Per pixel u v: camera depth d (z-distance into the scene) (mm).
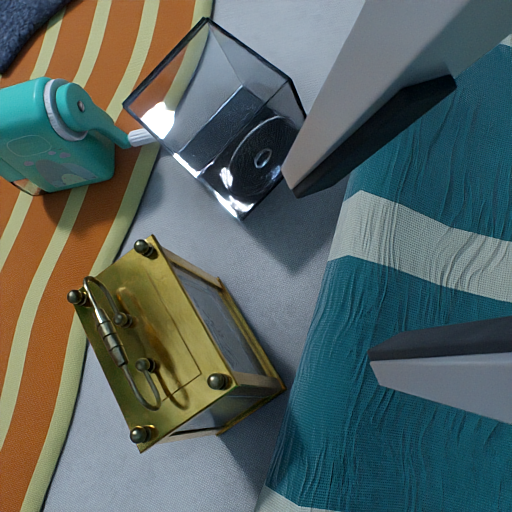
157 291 244
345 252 259
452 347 63
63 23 453
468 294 277
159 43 409
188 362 229
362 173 266
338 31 362
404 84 54
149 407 209
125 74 413
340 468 245
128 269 253
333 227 325
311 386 252
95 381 351
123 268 254
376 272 259
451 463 261
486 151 291
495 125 294
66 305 372
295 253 329
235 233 347
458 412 266
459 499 258
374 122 61
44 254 392
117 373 240
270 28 382
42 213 403
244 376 244
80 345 359
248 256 339
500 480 255
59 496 337
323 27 367
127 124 398
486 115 294
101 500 327
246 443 307
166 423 225
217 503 303
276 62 372
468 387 60
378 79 54
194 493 309
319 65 360
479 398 59
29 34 454
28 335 376
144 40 416
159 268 247
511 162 291
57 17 458
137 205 375
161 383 230
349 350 251
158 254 249
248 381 245
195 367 227
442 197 282
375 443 253
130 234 374
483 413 59
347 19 362
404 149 272
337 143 67
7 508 344
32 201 410
